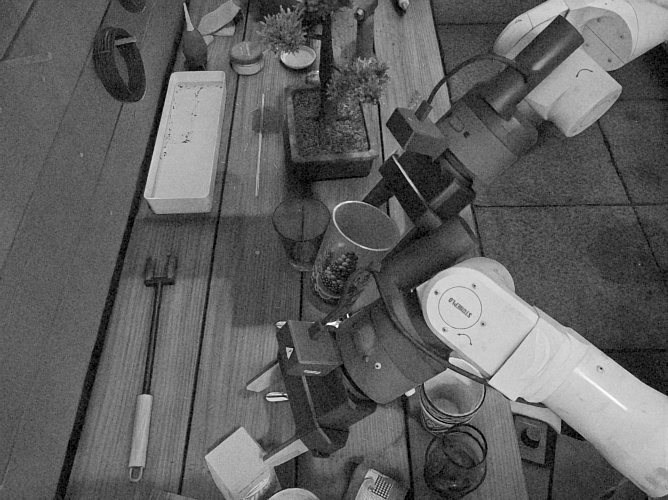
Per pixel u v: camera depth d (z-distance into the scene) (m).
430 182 0.602
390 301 0.508
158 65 1.227
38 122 0.722
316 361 0.474
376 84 0.818
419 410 0.820
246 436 0.649
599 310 1.901
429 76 1.273
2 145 0.642
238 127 1.179
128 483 0.764
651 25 0.574
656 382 1.750
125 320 0.912
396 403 0.826
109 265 0.944
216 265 0.974
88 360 0.859
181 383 0.848
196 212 1.036
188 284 0.951
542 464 1.404
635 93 2.559
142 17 1.126
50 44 0.755
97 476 0.770
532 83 0.509
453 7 2.982
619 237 2.081
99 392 0.841
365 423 0.809
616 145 2.364
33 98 0.710
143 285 0.951
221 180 1.091
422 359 0.489
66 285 0.793
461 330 0.456
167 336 0.894
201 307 0.925
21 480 0.672
